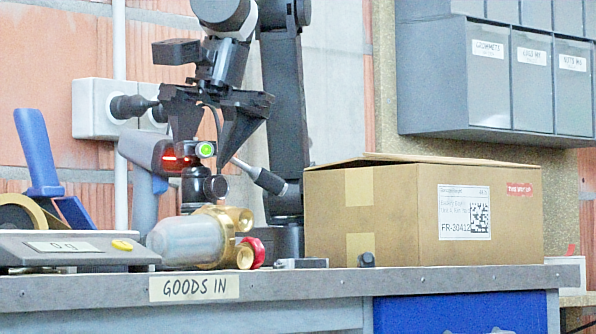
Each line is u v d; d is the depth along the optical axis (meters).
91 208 2.346
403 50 2.893
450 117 2.820
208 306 1.651
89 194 2.344
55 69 2.305
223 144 1.852
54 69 2.304
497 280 2.017
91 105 2.294
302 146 2.179
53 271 1.890
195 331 1.635
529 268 2.076
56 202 2.021
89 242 1.558
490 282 2.004
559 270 2.133
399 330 1.883
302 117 2.177
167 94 1.912
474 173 2.073
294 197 2.190
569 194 3.350
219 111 2.567
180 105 1.910
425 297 1.927
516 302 2.081
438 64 2.841
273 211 2.206
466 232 2.053
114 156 2.373
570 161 3.361
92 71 2.360
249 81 2.613
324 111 2.741
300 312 1.764
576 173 3.377
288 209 2.199
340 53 2.784
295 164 2.184
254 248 1.774
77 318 1.513
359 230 2.055
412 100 2.876
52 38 2.304
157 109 2.361
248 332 1.697
